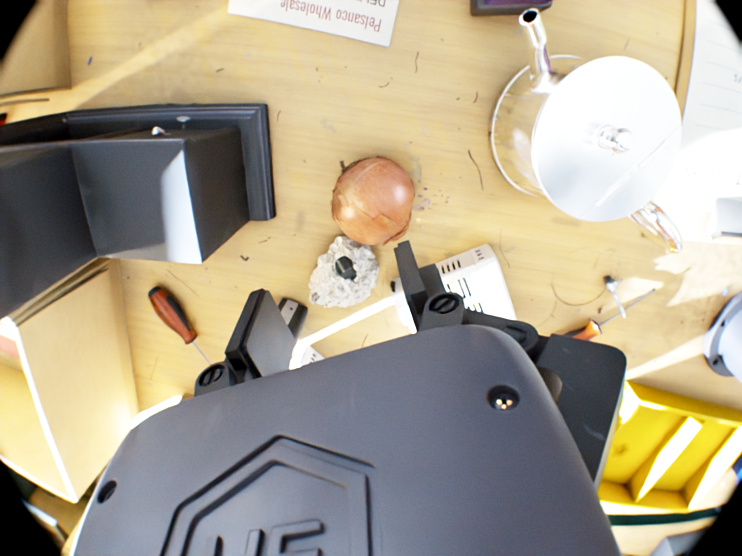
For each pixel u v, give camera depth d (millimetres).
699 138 307
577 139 230
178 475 65
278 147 349
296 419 69
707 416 391
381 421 63
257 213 356
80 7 305
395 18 299
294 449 63
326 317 419
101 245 274
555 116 226
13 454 387
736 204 324
